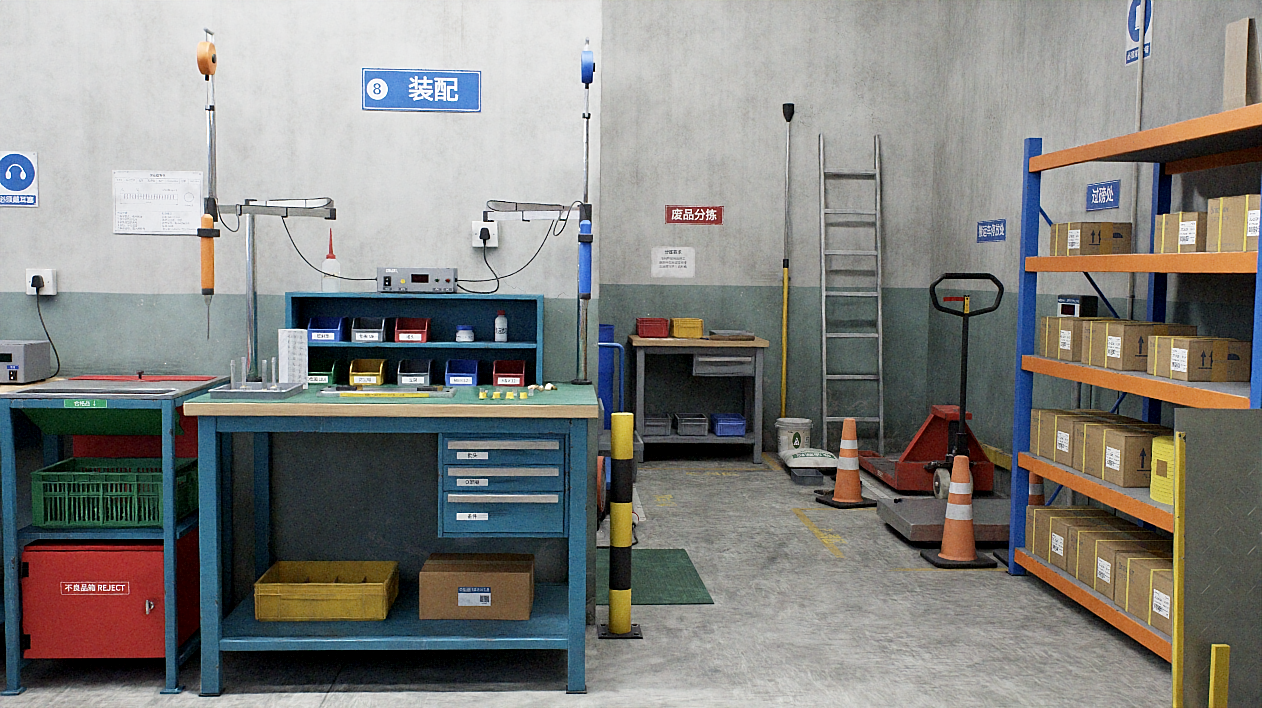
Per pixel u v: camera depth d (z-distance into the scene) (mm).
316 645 3589
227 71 4115
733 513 6356
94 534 3610
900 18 8361
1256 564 3251
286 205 3932
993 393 7237
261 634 3640
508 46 4162
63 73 4086
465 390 3892
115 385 3785
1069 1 6198
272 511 4236
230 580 4193
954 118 8007
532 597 3965
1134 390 4057
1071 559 4644
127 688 3630
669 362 8451
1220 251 3631
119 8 4080
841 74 8367
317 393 3645
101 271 4142
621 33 8262
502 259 4215
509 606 3814
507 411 3531
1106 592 4340
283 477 4229
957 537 5300
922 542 5593
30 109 4089
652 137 8327
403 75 4145
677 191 8364
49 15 4069
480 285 4218
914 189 8456
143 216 4132
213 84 3598
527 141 4189
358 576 4054
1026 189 5011
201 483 3527
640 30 8268
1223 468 3243
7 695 3560
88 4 4074
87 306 4148
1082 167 6024
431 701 3553
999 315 7149
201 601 3552
